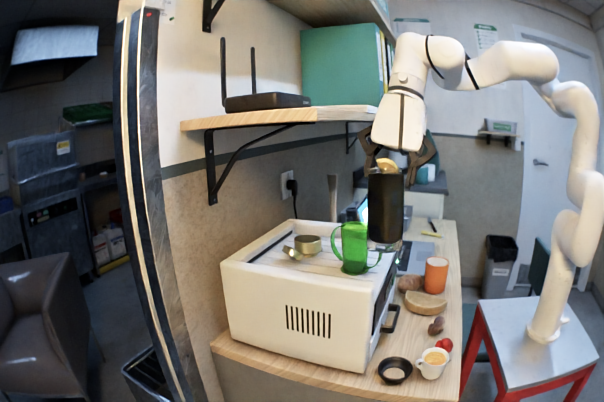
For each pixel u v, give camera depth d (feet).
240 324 2.393
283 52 3.258
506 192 6.559
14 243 5.614
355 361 2.011
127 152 1.825
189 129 2.004
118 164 1.893
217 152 2.458
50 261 4.181
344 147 5.442
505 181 6.514
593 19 3.079
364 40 3.125
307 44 3.431
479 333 2.536
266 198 3.208
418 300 2.771
